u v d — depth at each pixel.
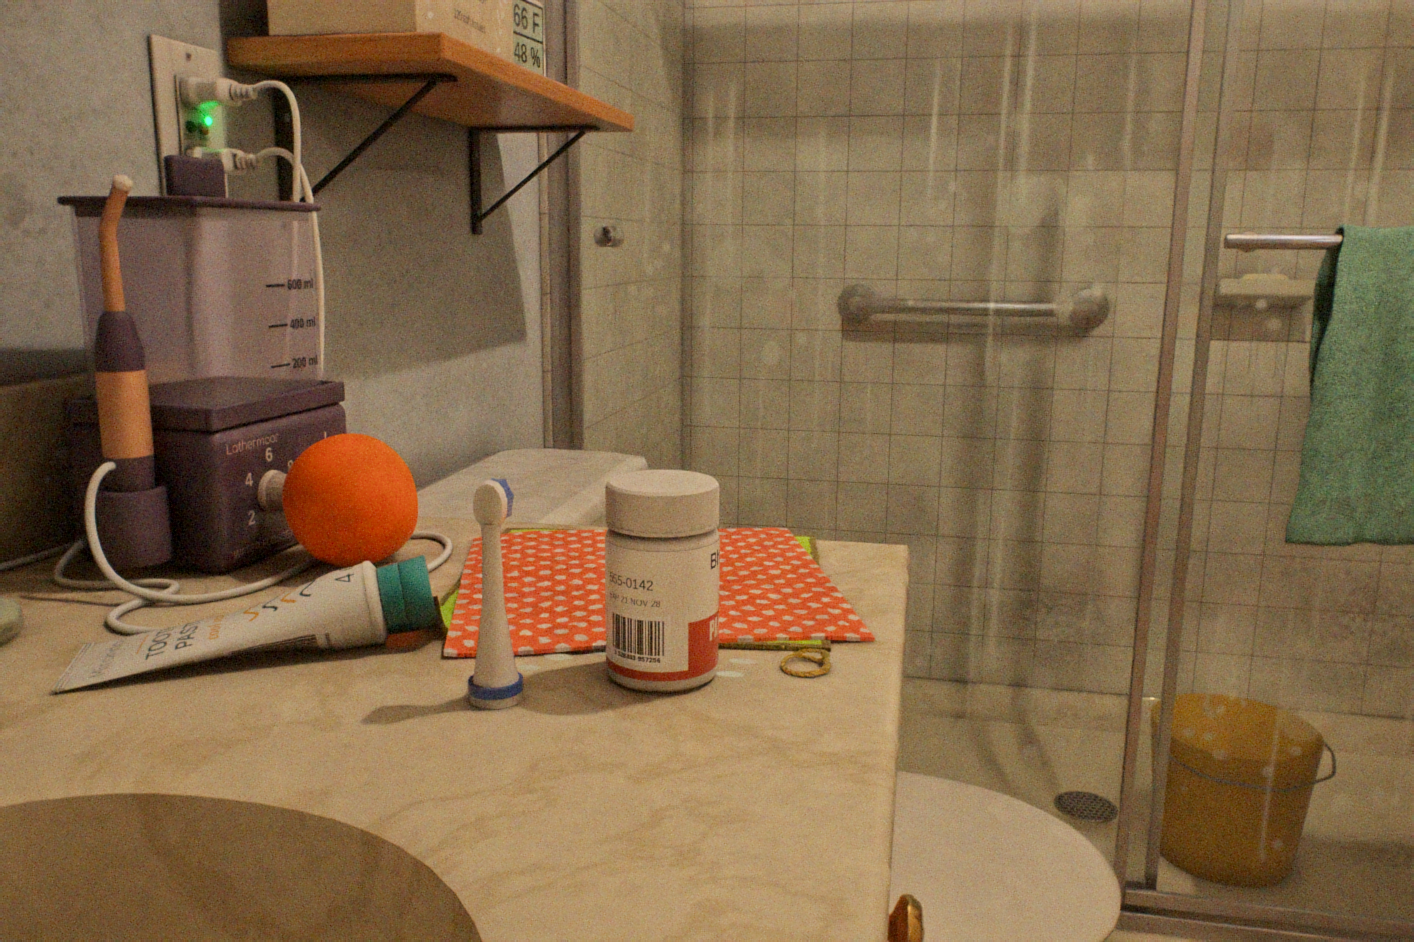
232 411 0.603
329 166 0.969
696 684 0.456
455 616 0.531
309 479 0.590
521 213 1.429
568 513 1.033
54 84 0.663
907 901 0.554
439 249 1.195
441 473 1.227
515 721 0.427
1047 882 1.052
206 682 0.462
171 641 0.475
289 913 0.370
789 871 0.327
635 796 0.370
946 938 0.969
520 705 0.442
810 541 0.680
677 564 0.441
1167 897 1.529
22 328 0.648
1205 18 1.313
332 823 0.362
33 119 0.649
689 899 0.312
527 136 1.437
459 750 0.402
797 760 0.397
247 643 0.473
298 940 0.370
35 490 0.638
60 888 0.376
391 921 0.349
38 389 0.637
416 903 0.339
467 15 0.892
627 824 0.352
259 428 0.625
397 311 1.107
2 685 0.457
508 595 0.566
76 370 0.691
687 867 0.328
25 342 0.651
